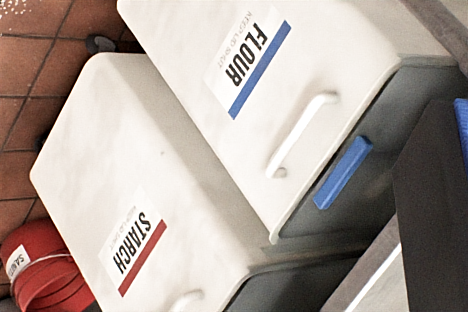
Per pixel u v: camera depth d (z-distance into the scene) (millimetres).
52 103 2279
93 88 2069
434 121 78
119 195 2013
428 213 76
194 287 1858
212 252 1821
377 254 1495
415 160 81
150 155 1943
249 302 2321
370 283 1509
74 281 2626
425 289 75
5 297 2733
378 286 1527
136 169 1973
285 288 2421
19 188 2432
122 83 2038
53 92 2254
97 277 2071
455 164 76
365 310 1570
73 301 2612
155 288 1938
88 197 2088
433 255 74
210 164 1960
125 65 2091
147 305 1957
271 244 1854
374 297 1551
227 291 1795
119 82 2039
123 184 2003
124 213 2002
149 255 1949
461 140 77
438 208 75
